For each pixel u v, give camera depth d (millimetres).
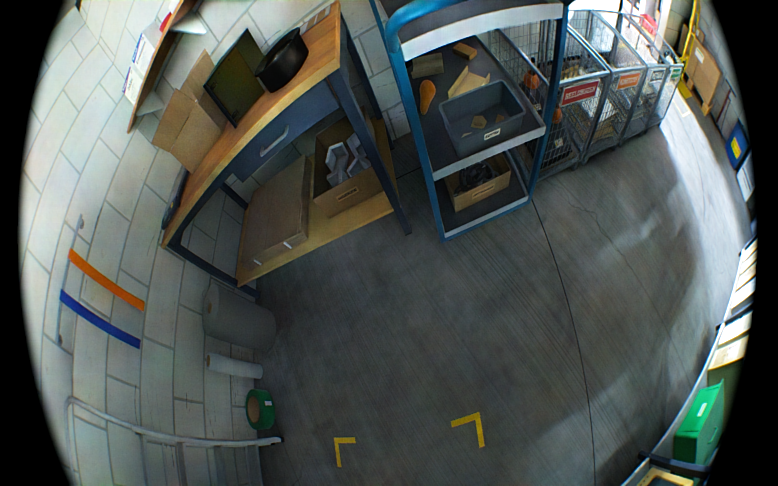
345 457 927
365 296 1216
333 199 1078
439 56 886
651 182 664
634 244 670
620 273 685
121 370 372
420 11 275
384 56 1087
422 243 1199
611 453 410
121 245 520
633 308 590
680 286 389
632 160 778
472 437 777
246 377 1234
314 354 1203
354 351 1127
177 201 736
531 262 939
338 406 1044
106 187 422
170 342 744
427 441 841
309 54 587
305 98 568
